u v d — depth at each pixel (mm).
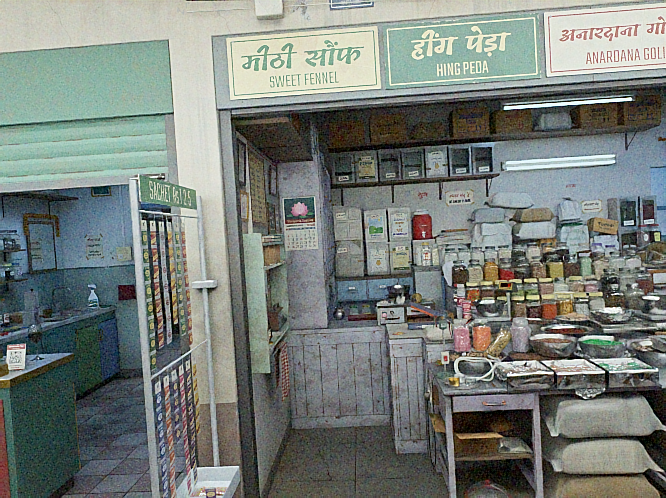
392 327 3887
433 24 2314
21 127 2493
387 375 4032
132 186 1674
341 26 2346
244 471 2478
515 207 5508
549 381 2570
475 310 3843
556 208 5752
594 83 2342
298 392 4079
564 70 2294
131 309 6030
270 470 3158
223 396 2434
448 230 5522
